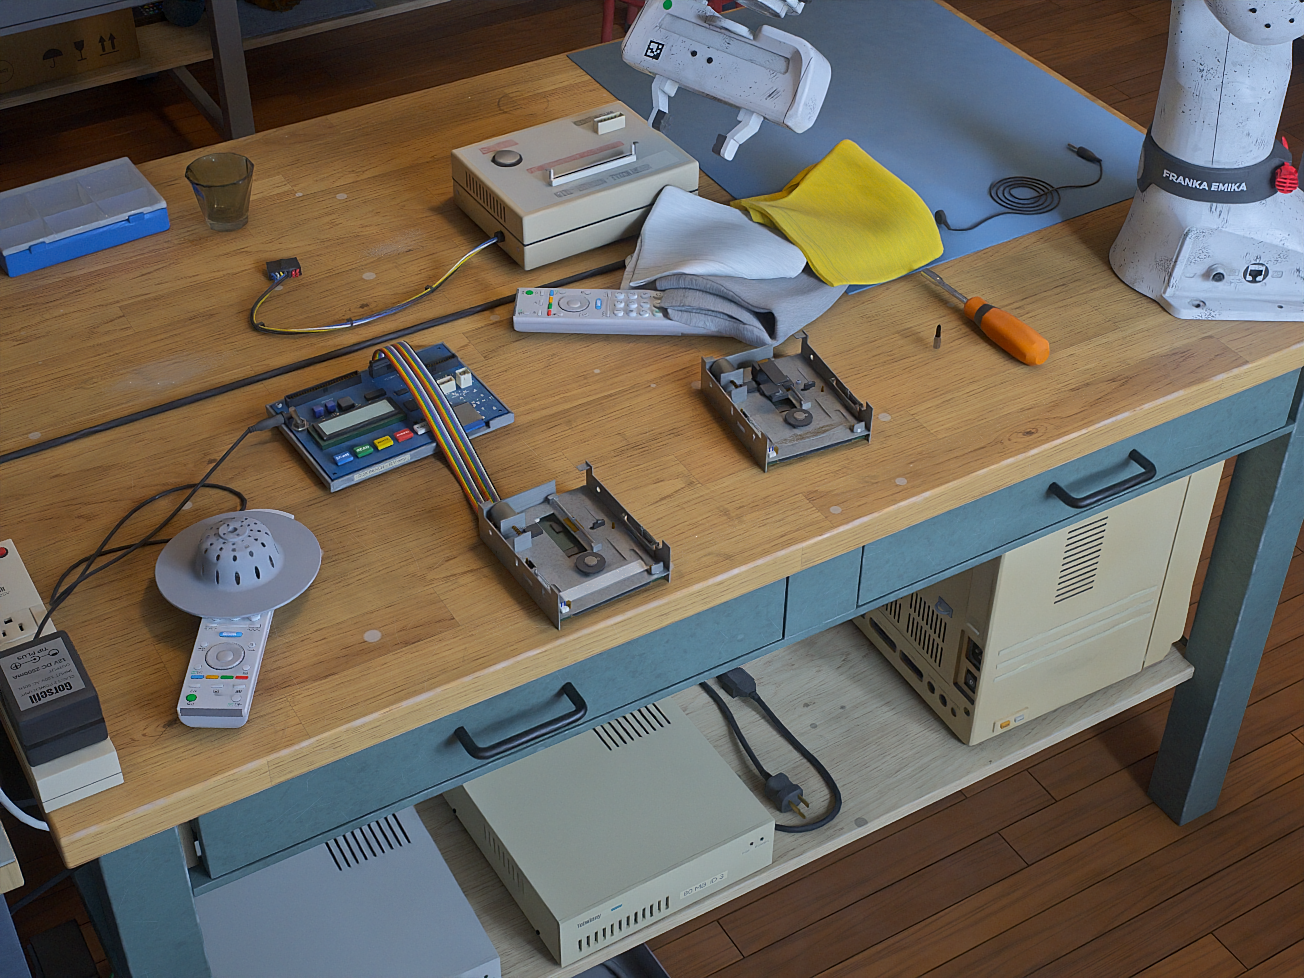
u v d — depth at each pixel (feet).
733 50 5.580
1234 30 5.127
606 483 5.176
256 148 6.563
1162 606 6.772
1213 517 8.917
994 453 5.292
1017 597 6.268
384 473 5.201
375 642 4.692
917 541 5.427
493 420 5.319
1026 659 6.521
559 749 6.386
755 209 6.062
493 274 5.967
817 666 7.030
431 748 4.830
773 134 6.656
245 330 5.720
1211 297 5.838
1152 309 5.848
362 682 4.586
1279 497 6.378
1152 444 5.782
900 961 6.962
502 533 4.916
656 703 6.554
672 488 5.162
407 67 12.327
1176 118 5.590
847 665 7.036
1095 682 6.847
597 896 5.913
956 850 7.365
